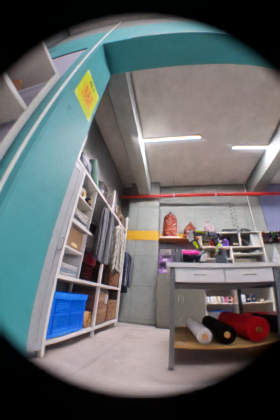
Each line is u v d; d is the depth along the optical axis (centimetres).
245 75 211.5
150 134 322.6
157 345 170.1
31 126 64.4
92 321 185.0
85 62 95.7
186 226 380.9
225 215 401.4
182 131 311.2
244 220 387.5
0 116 67.7
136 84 241.7
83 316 165.4
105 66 124.8
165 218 394.7
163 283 305.0
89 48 115.5
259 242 323.8
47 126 64.2
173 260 161.8
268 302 279.9
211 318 162.6
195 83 233.1
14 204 49.6
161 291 298.8
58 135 71.6
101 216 196.9
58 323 126.5
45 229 63.6
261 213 388.4
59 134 72.3
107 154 363.7
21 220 52.2
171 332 118.0
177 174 421.2
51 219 67.4
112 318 251.8
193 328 140.3
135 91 251.5
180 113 279.4
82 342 155.4
